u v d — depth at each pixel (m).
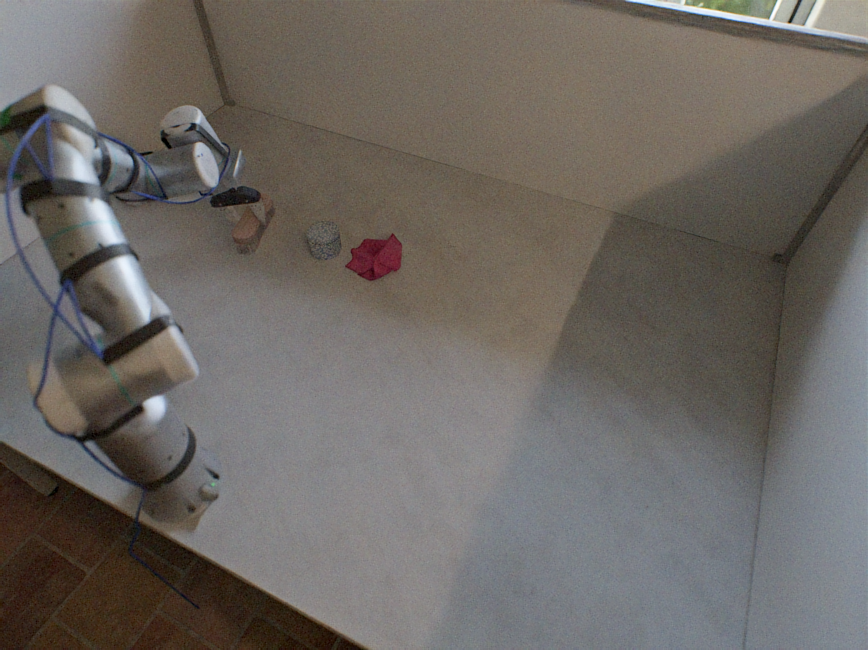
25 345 1.330
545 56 1.429
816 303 1.191
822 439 0.931
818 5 1.522
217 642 1.589
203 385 1.261
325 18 1.630
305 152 1.848
